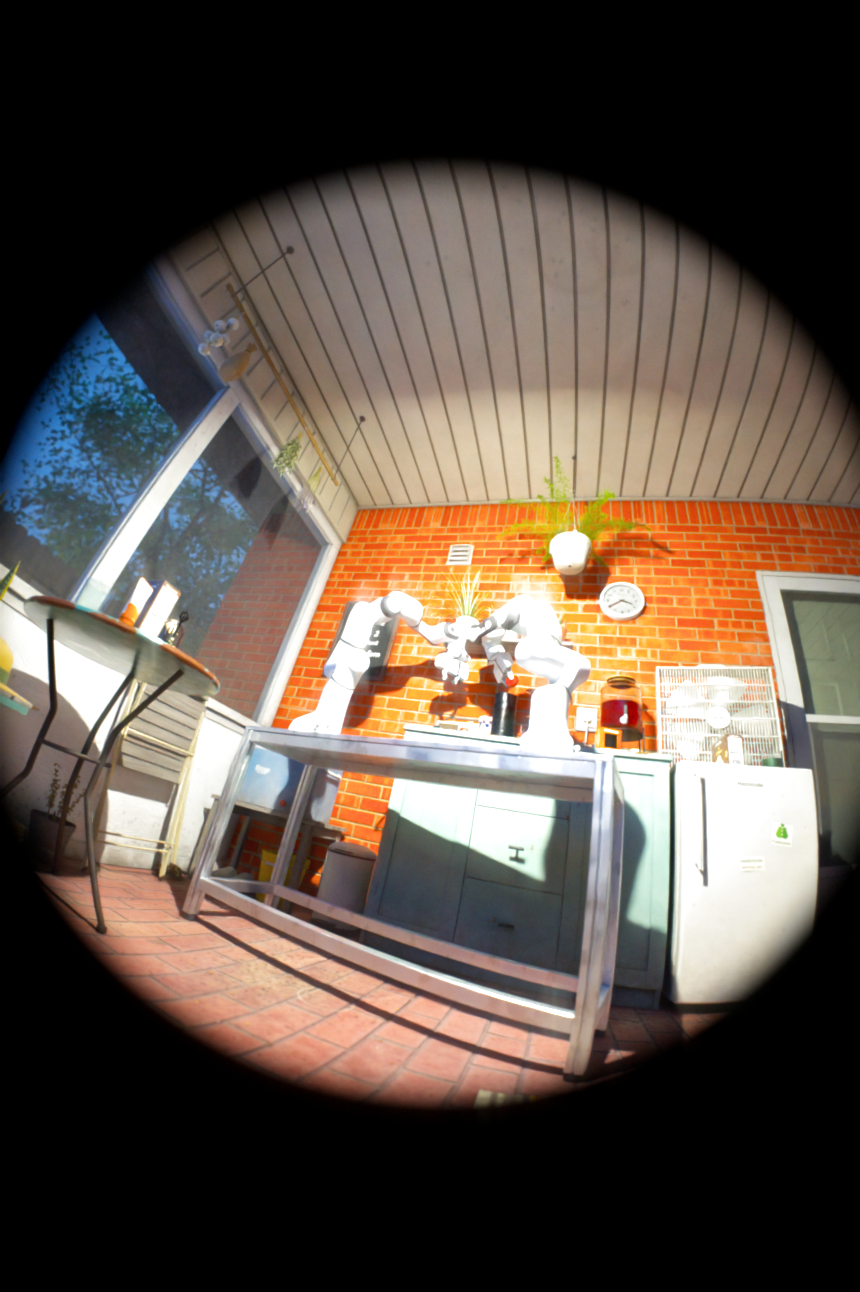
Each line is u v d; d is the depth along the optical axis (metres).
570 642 2.112
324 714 1.530
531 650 1.231
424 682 2.396
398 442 2.690
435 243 1.656
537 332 1.927
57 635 1.109
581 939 1.272
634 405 2.150
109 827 1.500
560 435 2.418
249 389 2.095
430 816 1.594
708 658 2.074
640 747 1.948
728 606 2.185
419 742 1.139
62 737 1.331
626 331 1.826
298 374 2.360
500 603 2.548
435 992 0.807
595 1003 0.683
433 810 1.603
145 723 1.583
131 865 1.578
